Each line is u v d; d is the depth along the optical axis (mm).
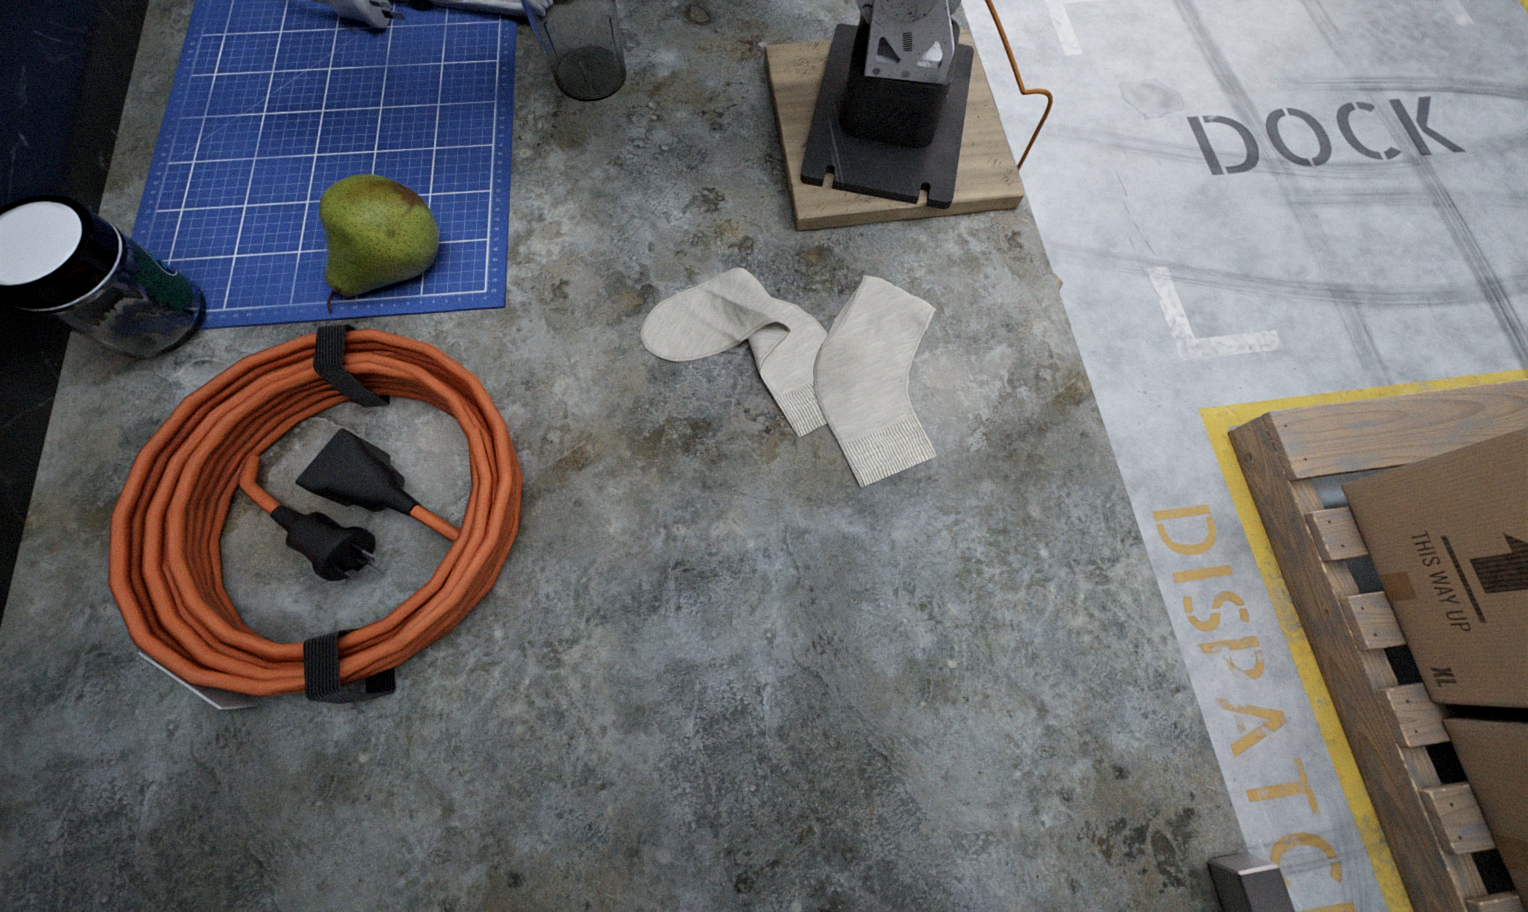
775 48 568
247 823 377
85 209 401
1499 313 1482
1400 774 1074
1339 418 1247
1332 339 1446
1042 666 419
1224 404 1385
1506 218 1574
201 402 412
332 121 546
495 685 405
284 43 573
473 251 507
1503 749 981
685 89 573
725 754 396
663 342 486
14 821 374
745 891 373
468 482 448
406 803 382
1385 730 1091
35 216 398
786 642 419
